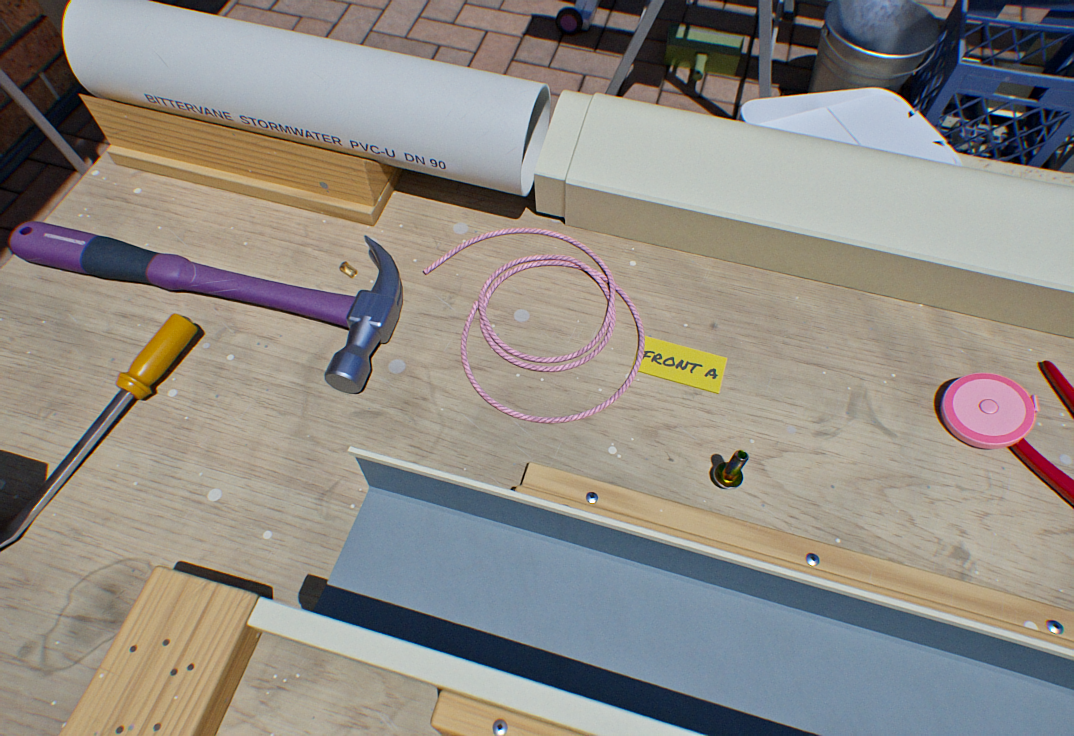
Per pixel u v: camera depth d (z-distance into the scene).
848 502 0.511
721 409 0.547
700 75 2.028
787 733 0.417
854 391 0.558
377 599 0.451
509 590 0.455
